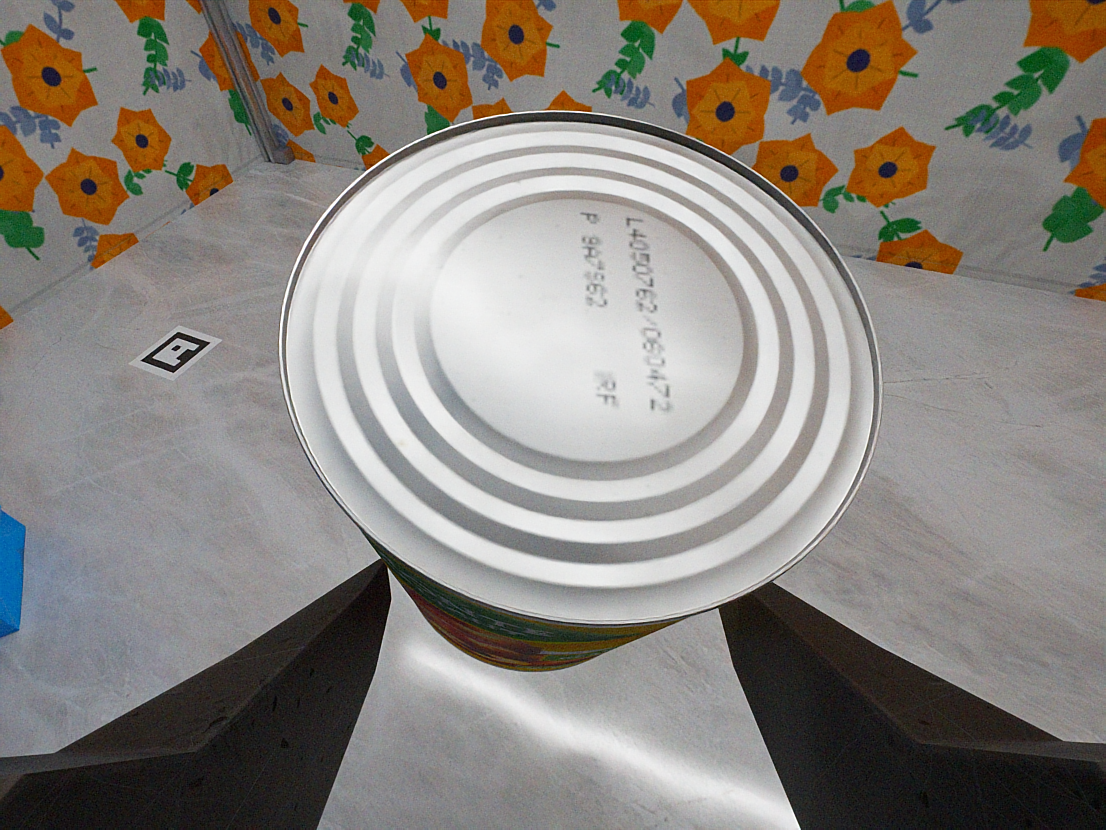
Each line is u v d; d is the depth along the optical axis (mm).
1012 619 339
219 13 679
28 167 570
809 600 353
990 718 70
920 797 66
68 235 616
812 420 72
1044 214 488
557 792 296
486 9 560
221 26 681
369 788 302
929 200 516
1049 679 317
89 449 471
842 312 79
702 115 545
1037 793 52
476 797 297
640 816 287
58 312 599
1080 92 426
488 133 88
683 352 74
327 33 649
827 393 74
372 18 615
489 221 81
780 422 72
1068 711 306
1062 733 300
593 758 305
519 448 67
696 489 67
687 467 68
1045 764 51
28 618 377
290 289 73
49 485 449
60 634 368
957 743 64
